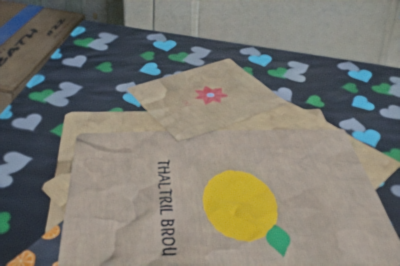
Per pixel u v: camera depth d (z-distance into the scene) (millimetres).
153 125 748
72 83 827
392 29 1001
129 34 970
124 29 985
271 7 1030
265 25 1047
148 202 622
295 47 1056
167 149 702
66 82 828
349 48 1038
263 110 790
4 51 1345
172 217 605
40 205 615
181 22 1064
